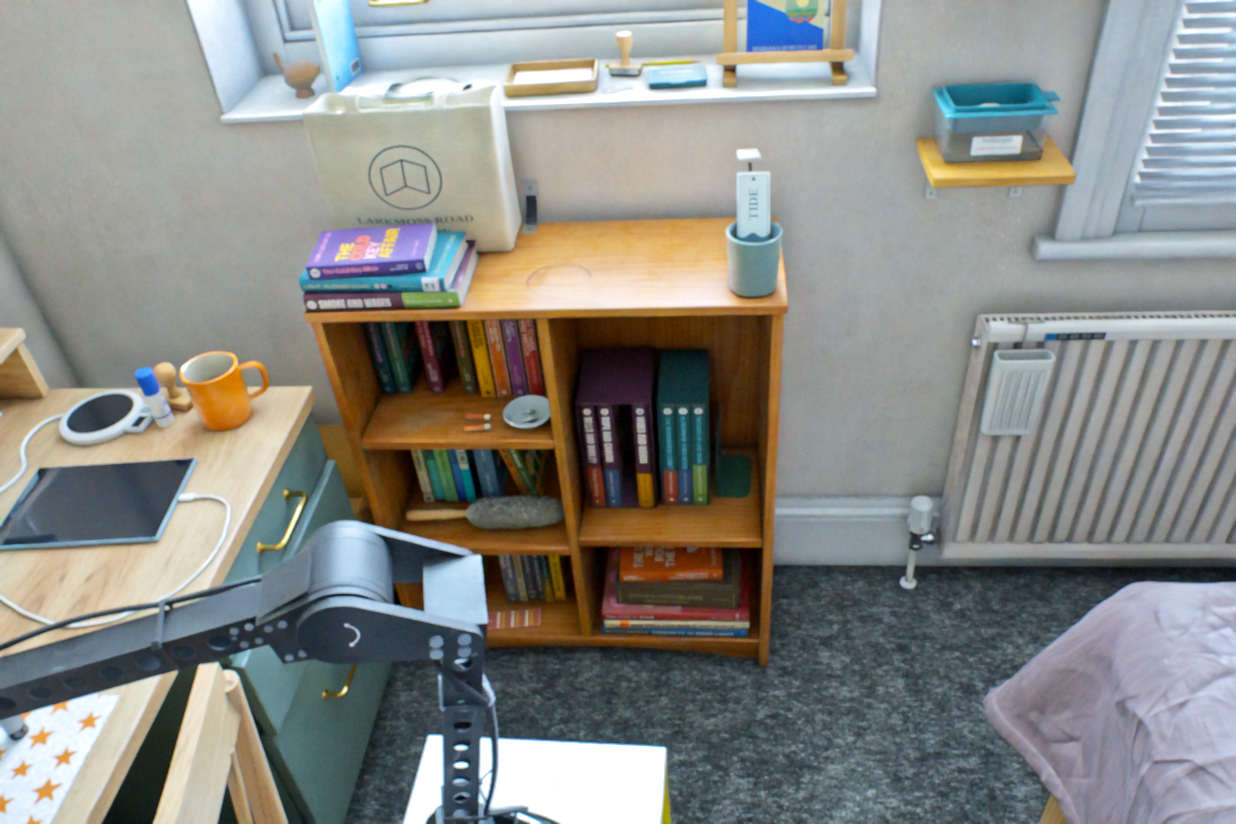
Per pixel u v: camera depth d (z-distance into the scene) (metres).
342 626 0.660
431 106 1.435
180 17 1.483
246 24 1.653
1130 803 1.173
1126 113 1.452
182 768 0.840
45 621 1.162
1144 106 1.447
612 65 1.584
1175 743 1.108
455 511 1.799
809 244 1.652
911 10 1.399
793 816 1.676
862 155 1.544
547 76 1.585
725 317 1.722
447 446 1.619
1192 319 1.579
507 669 1.963
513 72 1.613
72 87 1.568
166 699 1.336
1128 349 1.626
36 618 1.167
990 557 1.952
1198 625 1.195
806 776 1.734
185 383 1.389
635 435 1.684
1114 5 1.352
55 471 1.380
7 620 1.173
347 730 1.665
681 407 1.644
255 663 1.310
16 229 1.749
